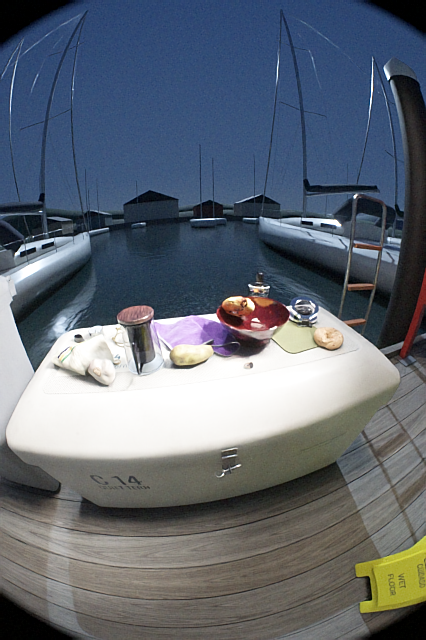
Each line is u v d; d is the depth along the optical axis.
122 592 0.239
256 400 0.431
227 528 0.567
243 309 0.587
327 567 0.333
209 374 0.485
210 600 0.263
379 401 0.491
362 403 0.460
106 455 0.346
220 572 0.381
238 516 0.602
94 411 0.378
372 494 0.572
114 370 0.452
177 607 0.221
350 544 0.396
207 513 0.616
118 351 0.562
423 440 0.720
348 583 0.229
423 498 0.433
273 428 0.411
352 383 0.470
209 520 0.588
